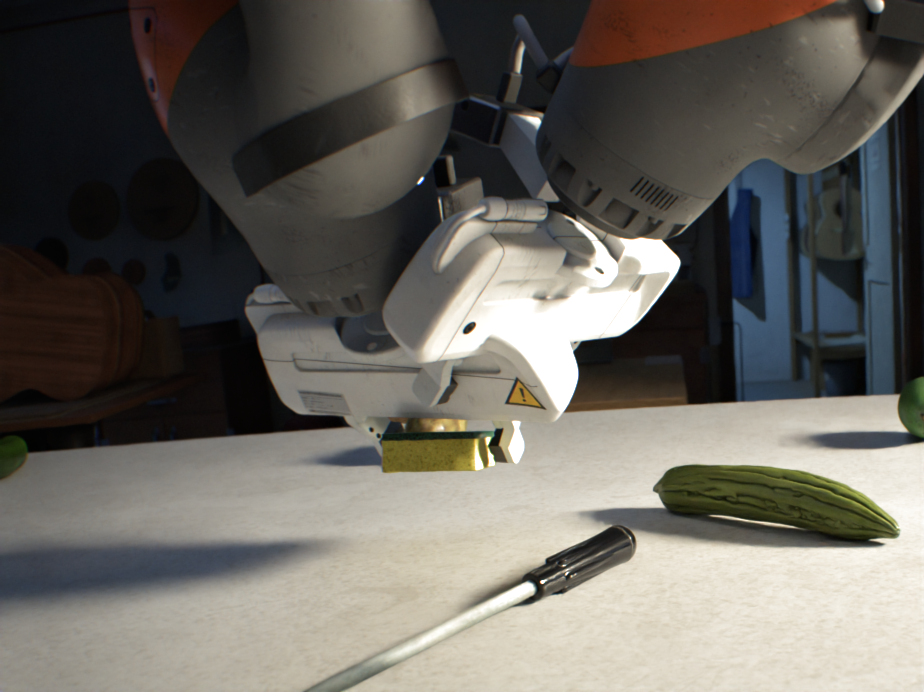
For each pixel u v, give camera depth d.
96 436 4.113
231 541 0.690
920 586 0.541
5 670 0.455
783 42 0.433
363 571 0.609
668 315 3.933
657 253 0.595
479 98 0.543
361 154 0.408
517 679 0.443
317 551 0.656
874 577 0.560
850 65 0.455
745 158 0.496
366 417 0.631
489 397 0.575
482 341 0.528
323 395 0.603
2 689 0.432
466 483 0.842
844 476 0.805
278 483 0.881
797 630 0.488
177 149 0.422
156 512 0.790
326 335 0.563
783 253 7.951
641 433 1.034
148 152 4.181
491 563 0.616
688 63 0.441
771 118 0.465
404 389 0.584
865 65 0.459
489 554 0.635
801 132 0.476
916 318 4.600
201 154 0.411
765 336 8.094
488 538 0.672
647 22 0.437
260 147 0.382
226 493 0.850
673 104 0.456
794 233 7.920
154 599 0.565
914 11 0.447
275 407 4.502
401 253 0.496
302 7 0.358
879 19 0.446
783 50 0.436
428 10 0.405
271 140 0.380
